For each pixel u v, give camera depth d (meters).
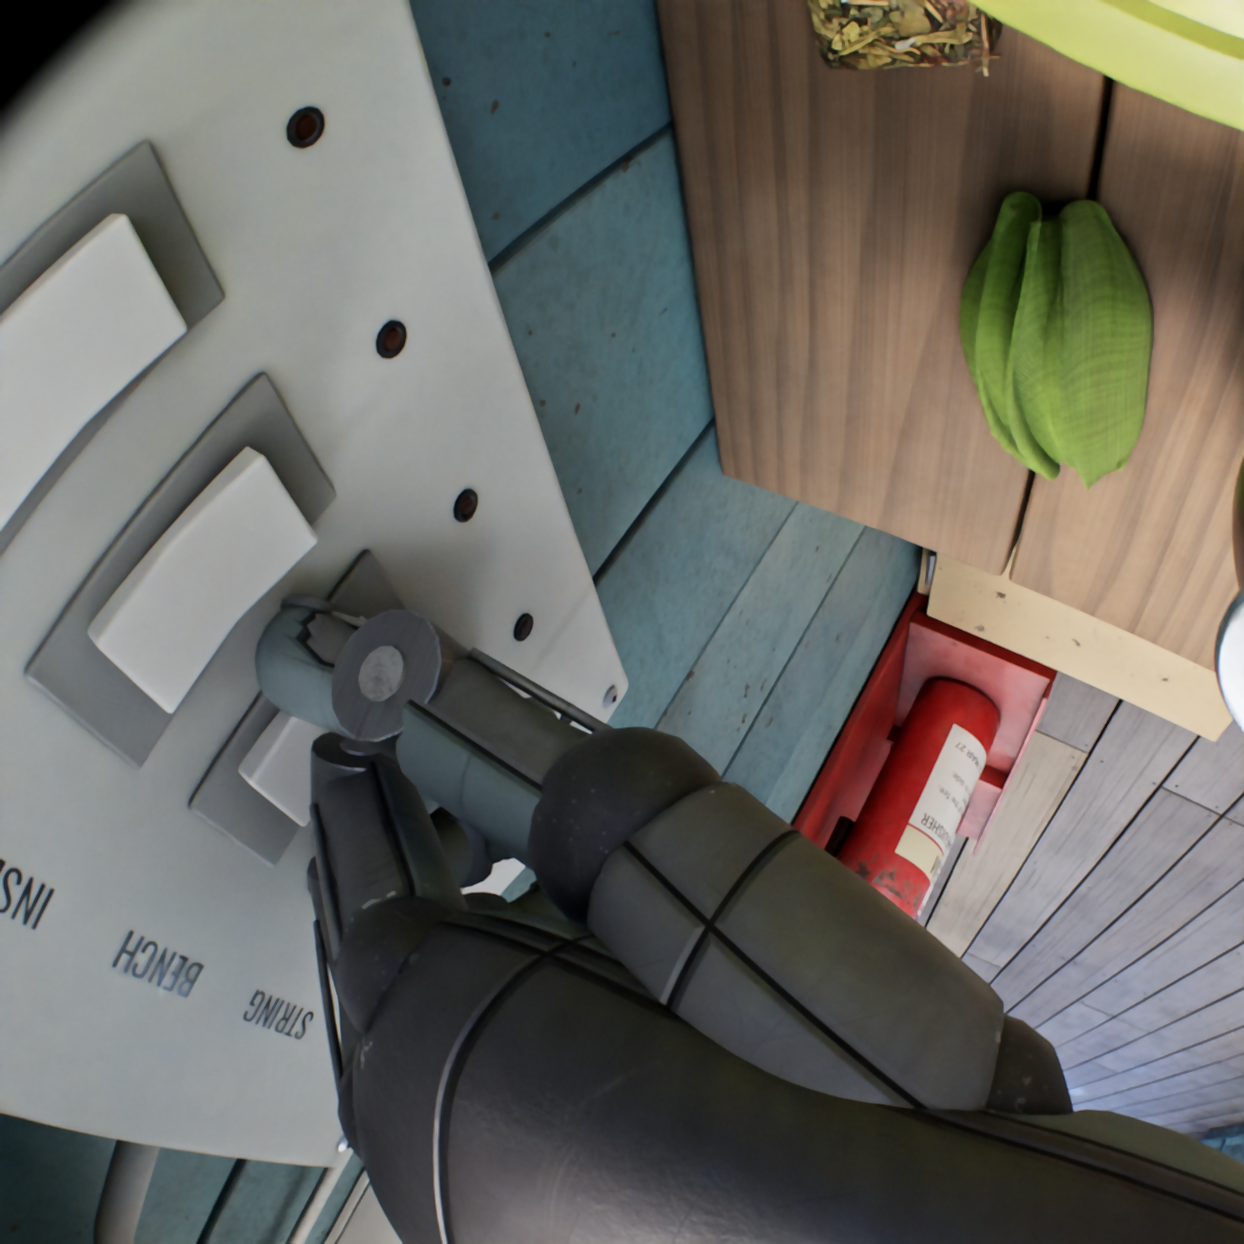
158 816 0.132
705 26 0.199
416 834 0.122
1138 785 2.042
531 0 0.163
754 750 0.664
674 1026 0.087
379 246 0.125
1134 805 2.126
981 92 0.186
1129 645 0.836
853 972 0.087
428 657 0.119
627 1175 0.078
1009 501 0.326
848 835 1.017
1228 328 0.210
